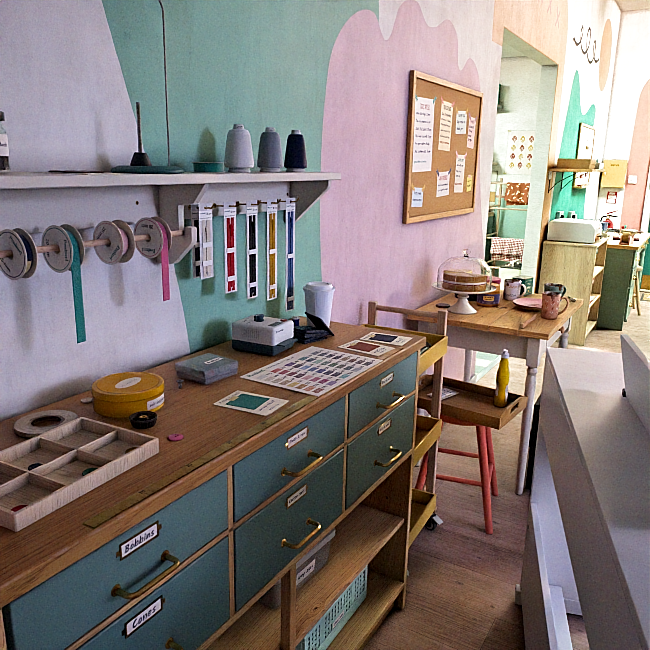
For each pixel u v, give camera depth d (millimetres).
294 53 1806
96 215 1276
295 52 1810
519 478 2695
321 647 1668
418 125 2596
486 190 3567
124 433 1073
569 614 2000
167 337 1529
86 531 825
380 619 1928
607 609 890
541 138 4796
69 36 1186
